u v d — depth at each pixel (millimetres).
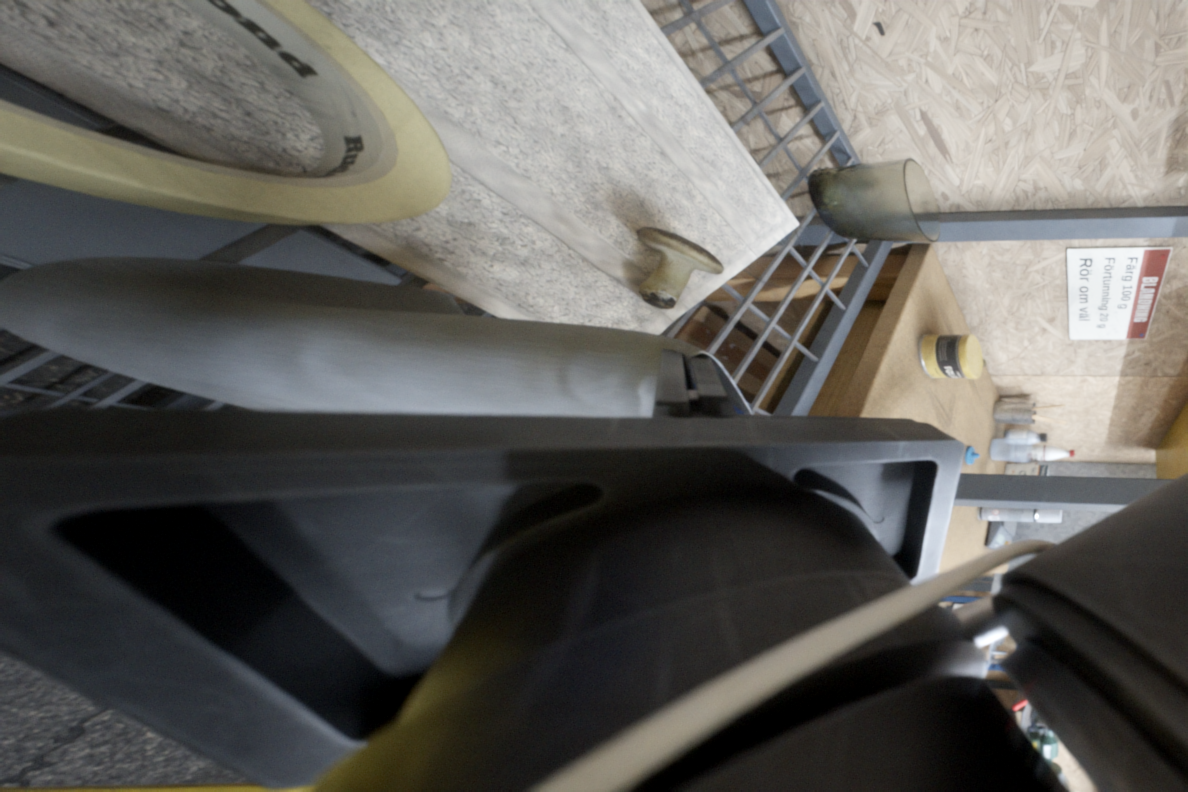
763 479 67
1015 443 1036
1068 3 288
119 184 89
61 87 91
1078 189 428
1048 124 367
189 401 389
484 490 55
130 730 423
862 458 78
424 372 111
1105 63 321
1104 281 556
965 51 318
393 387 113
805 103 346
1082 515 1367
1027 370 823
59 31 90
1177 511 51
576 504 55
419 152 126
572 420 57
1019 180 422
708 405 80
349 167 119
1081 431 1163
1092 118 361
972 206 455
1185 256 511
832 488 82
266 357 101
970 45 314
